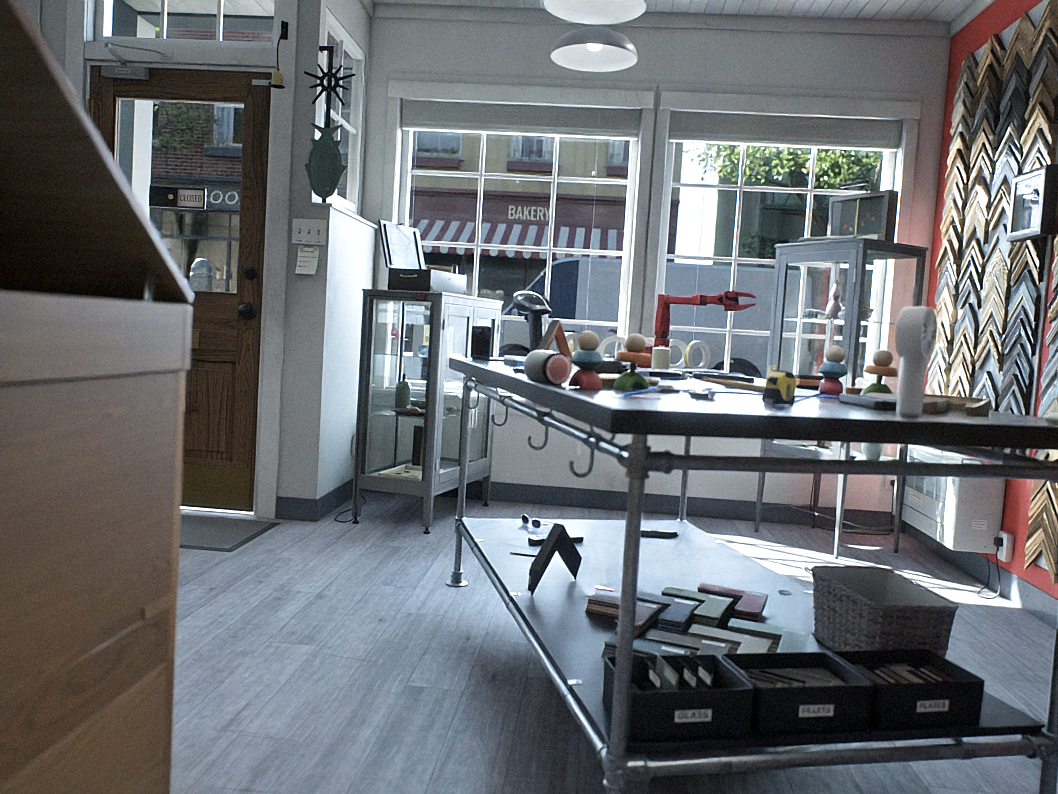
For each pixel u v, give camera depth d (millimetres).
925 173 4656
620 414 1399
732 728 1578
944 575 3897
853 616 1965
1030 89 3613
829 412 1603
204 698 2192
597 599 2233
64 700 909
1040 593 3323
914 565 4048
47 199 975
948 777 2022
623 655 1474
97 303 913
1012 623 3245
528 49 4791
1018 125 3698
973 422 1578
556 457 4913
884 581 2186
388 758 1947
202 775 1827
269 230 4088
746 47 4694
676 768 1511
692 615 2207
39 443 839
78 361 886
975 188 4075
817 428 1479
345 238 4347
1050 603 3248
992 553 3747
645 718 1538
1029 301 3504
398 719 2142
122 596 1010
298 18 4035
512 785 1865
